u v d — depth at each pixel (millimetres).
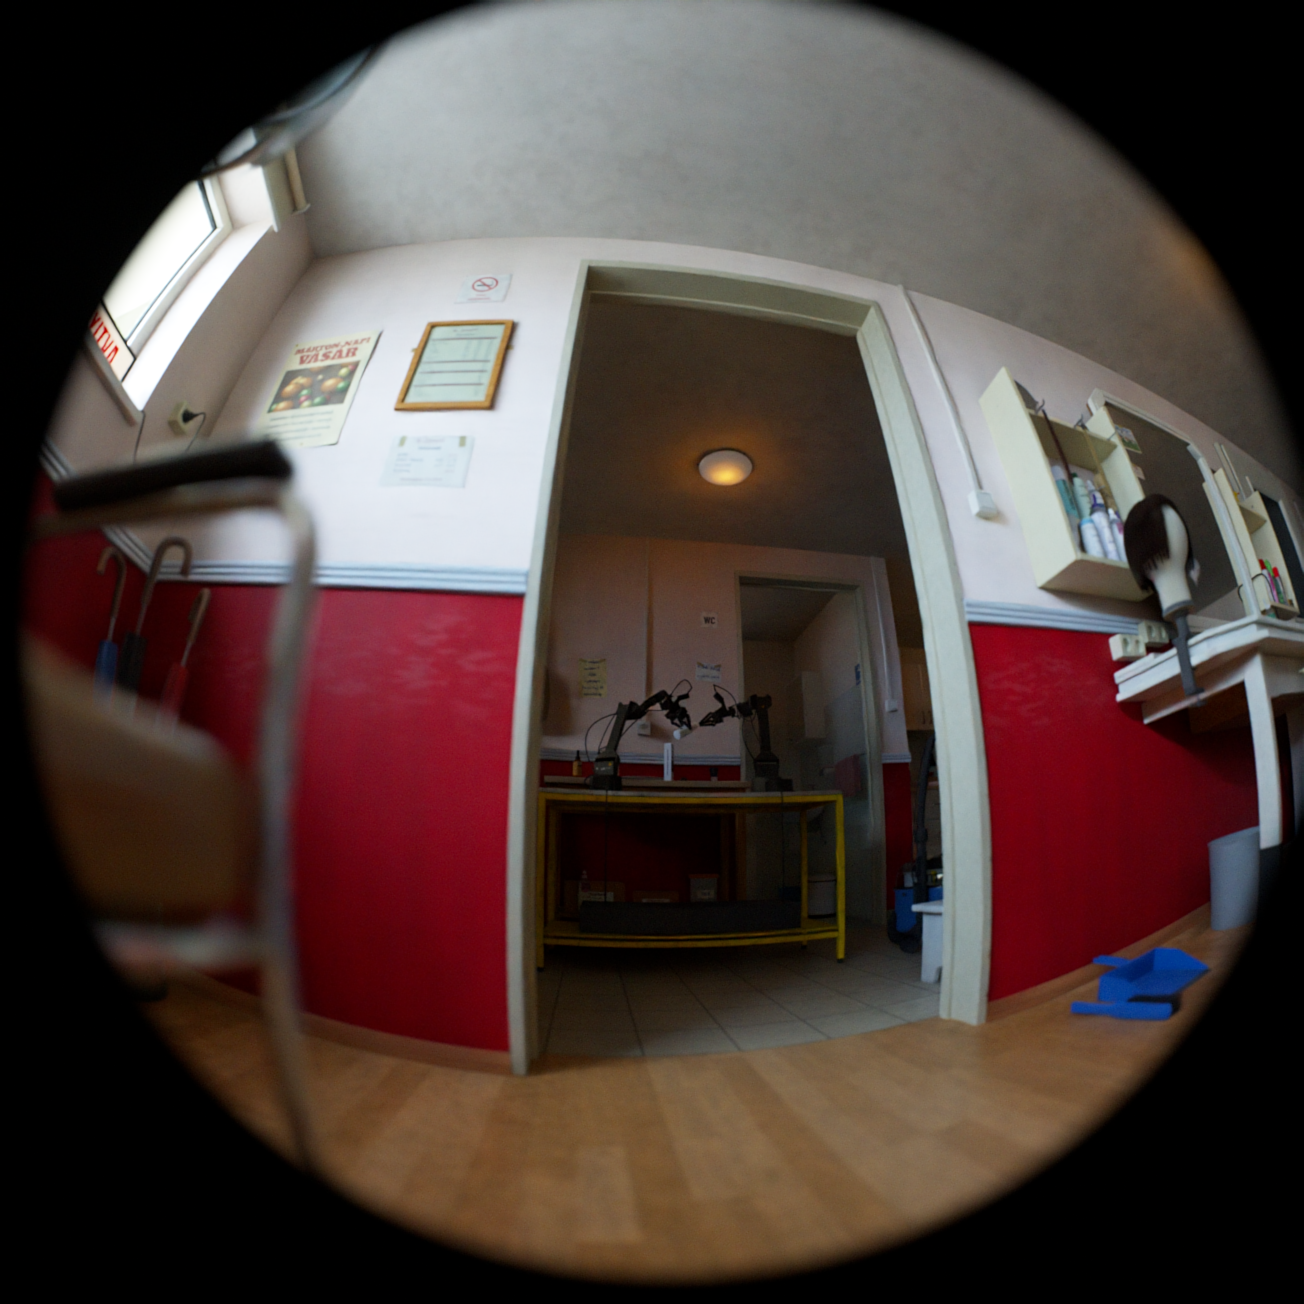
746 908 2027
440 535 1175
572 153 1306
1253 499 1679
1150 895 1068
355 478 1200
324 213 1334
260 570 1078
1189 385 1808
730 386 2327
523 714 1061
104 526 273
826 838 4003
